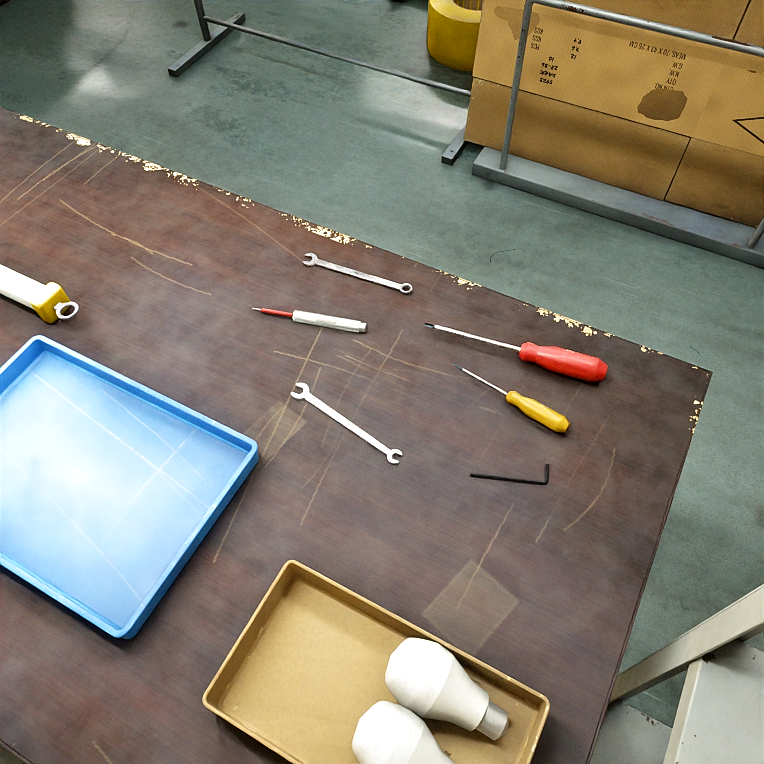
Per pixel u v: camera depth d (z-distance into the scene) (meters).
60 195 0.965
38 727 0.579
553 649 0.605
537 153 2.175
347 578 0.646
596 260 2.017
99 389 0.770
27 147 1.029
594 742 0.563
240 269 0.876
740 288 1.943
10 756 0.648
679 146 1.949
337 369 0.783
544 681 0.591
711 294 1.933
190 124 2.437
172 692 0.592
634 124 1.969
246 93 2.536
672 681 1.363
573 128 2.065
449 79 2.558
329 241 0.901
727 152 1.899
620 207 2.072
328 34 2.755
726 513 1.561
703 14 1.707
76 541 0.668
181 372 0.786
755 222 1.994
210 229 0.919
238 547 0.665
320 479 0.705
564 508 0.681
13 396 0.767
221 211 0.939
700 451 1.652
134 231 0.920
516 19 1.932
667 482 0.694
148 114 2.476
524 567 0.648
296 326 0.821
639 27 1.648
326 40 2.730
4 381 0.764
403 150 2.327
